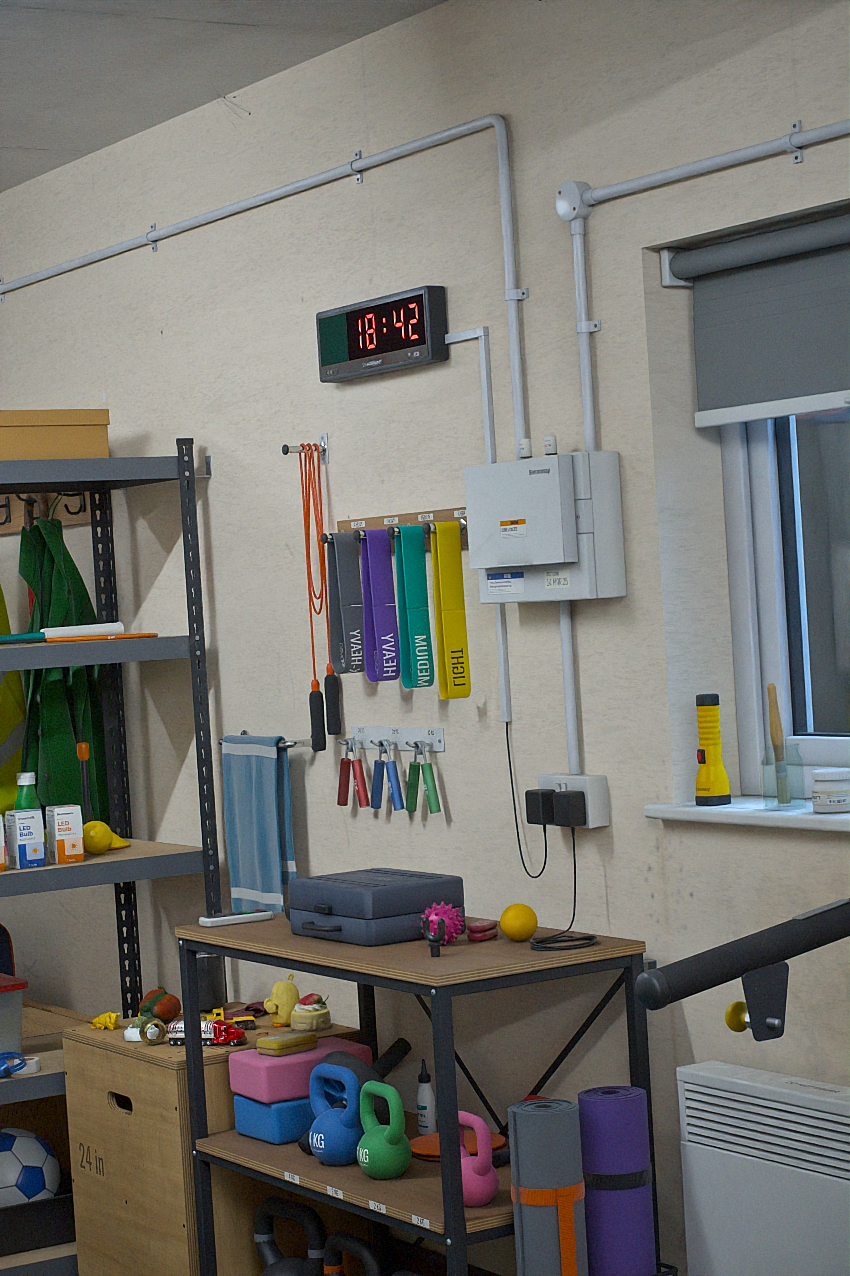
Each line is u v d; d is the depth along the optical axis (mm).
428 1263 4642
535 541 4067
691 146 3837
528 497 4076
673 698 3979
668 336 3986
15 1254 5061
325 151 4768
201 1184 4510
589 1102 3825
